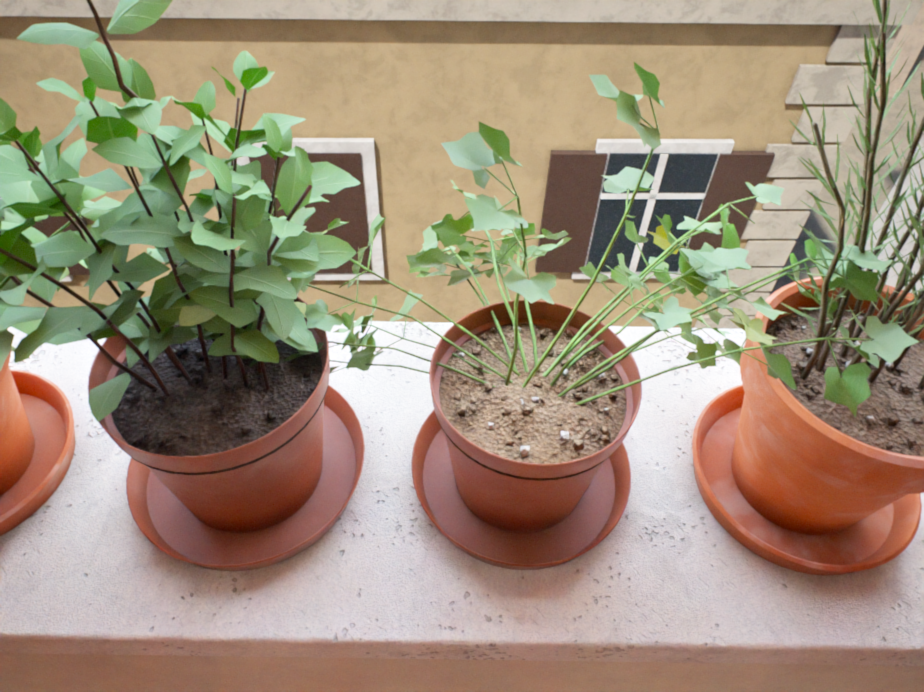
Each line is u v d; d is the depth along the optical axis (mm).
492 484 461
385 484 551
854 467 413
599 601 493
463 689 617
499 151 338
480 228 328
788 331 493
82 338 410
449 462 561
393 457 568
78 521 524
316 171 370
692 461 572
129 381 423
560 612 488
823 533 519
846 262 444
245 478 444
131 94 311
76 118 338
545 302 506
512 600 492
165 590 491
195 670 581
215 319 414
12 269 357
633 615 487
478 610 487
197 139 329
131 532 519
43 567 500
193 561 481
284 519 522
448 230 515
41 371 617
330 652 485
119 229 370
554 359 492
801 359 475
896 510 538
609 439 446
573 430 455
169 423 439
